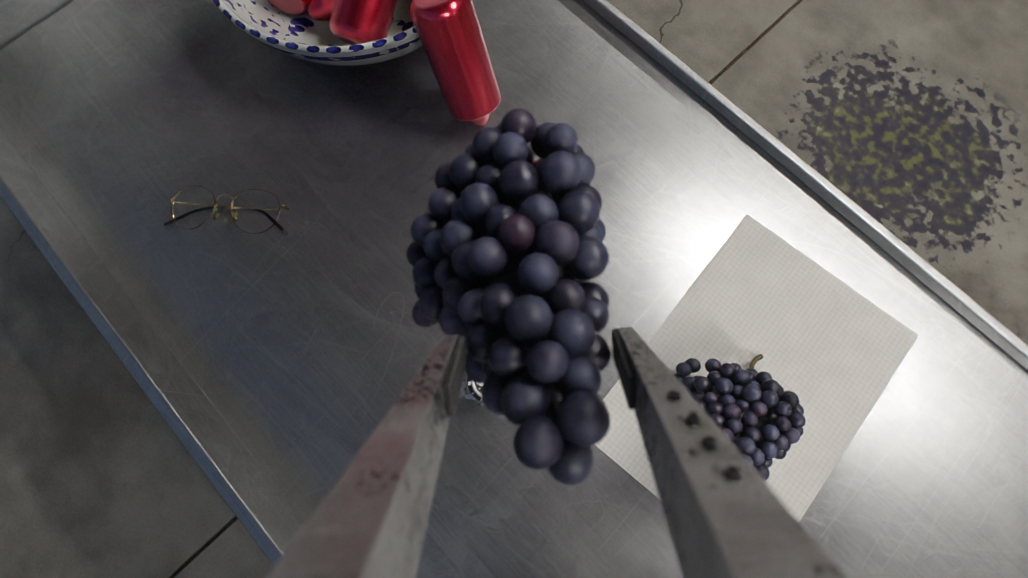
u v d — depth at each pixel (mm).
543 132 207
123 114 623
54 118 623
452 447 519
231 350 547
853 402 524
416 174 597
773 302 551
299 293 562
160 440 1375
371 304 558
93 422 1389
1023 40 1657
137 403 1401
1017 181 1530
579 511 502
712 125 608
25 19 648
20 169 578
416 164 600
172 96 628
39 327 1459
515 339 166
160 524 1322
